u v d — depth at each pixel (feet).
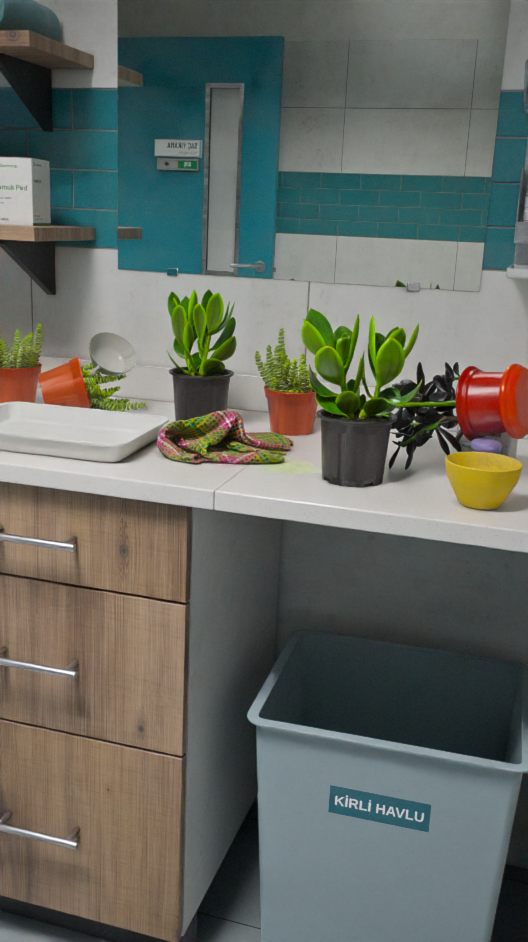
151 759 4.810
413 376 5.729
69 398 5.560
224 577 5.069
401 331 4.338
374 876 4.936
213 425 4.888
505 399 4.450
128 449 4.730
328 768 4.815
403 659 5.735
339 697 5.895
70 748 4.947
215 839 5.504
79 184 6.070
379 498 4.254
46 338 6.412
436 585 5.962
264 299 5.890
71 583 4.695
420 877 4.862
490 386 4.542
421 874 4.855
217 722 5.262
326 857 4.982
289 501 4.167
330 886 5.031
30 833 4.989
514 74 5.164
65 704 4.888
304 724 5.993
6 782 5.133
